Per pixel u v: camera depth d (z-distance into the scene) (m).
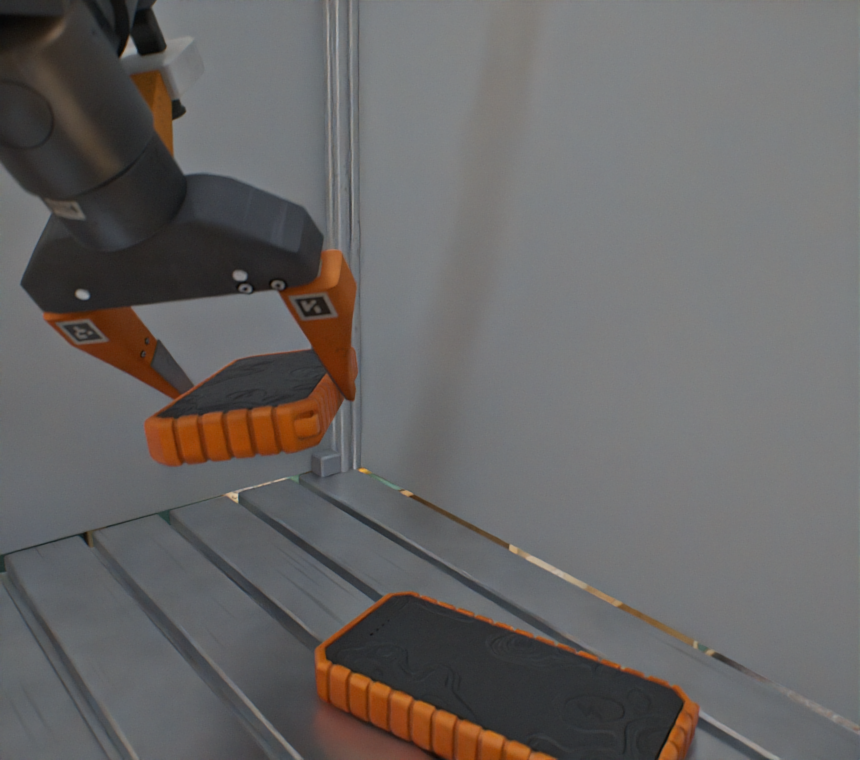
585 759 0.325
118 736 0.366
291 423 0.360
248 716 0.390
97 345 0.388
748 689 0.408
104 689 0.395
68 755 0.351
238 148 0.571
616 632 0.454
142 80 0.329
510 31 0.481
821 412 0.372
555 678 0.376
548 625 0.462
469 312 0.549
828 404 0.369
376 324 0.636
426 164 0.559
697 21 0.388
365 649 0.395
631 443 0.460
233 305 0.595
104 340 0.384
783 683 0.409
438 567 0.535
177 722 0.373
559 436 0.502
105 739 0.378
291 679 0.406
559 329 0.488
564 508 0.509
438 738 0.350
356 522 0.583
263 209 0.326
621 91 0.428
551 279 0.487
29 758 0.349
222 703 0.387
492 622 0.423
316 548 0.545
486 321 0.537
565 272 0.477
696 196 0.404
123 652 0.424
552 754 0.327
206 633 0.443
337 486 0.646
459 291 0.553
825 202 0.356
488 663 0.386
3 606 0.464
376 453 0.665
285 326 0.629
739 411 0.404
